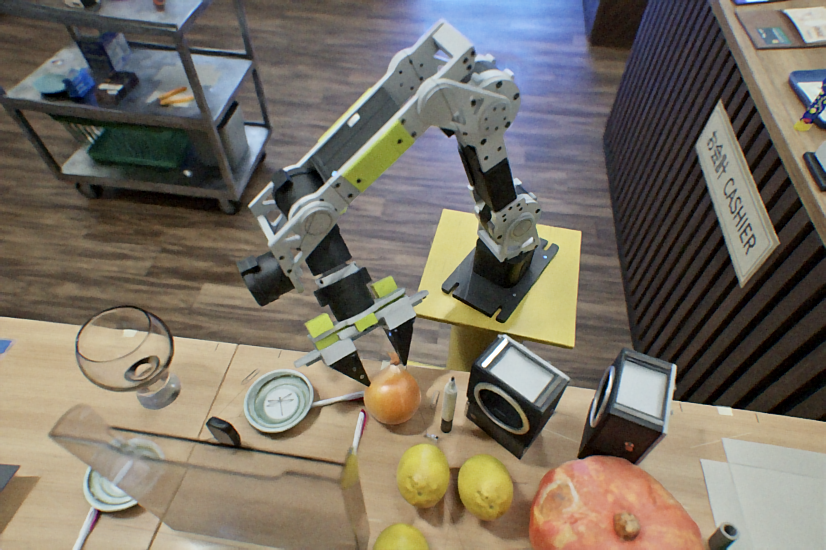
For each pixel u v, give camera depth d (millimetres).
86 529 640
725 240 1240
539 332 840
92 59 1987
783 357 993
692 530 566
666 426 576
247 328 1858
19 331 827
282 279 635
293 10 3448
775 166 1107
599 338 1842
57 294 1950
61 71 2008
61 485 680
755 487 683
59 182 2344
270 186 601
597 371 1758
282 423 720
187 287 1975
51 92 1886
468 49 523
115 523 651
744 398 1113
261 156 2411
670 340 1509
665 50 1819
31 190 2307
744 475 692
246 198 2297
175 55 2107
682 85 1638
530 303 877
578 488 586
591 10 3187
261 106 2260
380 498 668
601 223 2212
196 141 2065
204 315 1893
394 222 2212
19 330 828
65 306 1915
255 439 717
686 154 1536
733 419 742
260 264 632
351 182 563
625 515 553
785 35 1320
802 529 655
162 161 2181
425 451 636
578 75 2964
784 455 710
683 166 1567
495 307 859
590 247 2123
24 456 704
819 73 1198
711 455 709
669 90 1730
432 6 3507
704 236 1357
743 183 1194
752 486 684
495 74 574
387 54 3108
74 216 2210
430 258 941
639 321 1761
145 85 1965
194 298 1942
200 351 805
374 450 707
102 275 2009
